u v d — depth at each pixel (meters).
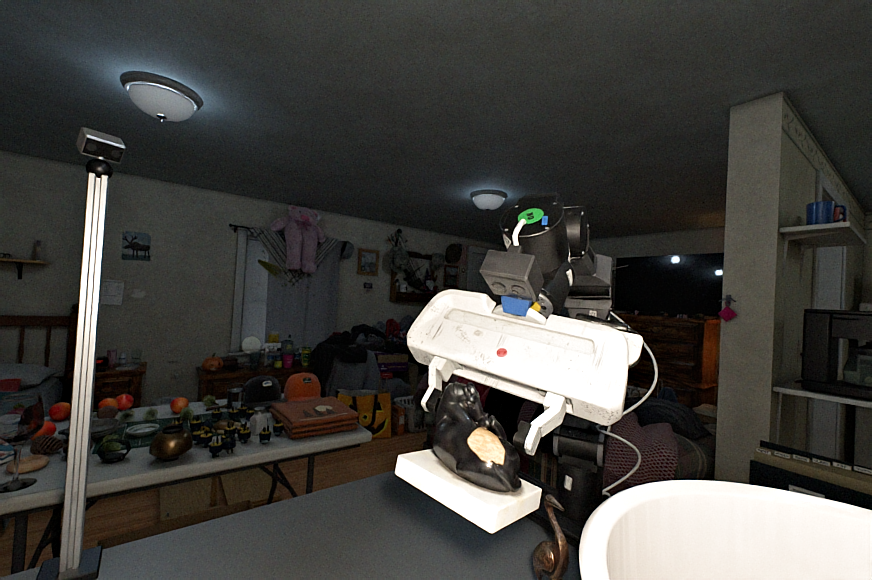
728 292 1.673
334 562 0.542
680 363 3.831
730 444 1.636
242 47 1.478
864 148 2.031
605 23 1.246
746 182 1.643
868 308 2.646
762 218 1.592
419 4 1.210
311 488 1.504
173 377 3.530
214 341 3.727
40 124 2.336
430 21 1.282
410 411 3.588
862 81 1.470
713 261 3.836
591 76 1.536
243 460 1.256
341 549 0.571
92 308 0.494
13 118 2.269
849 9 1.135
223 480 2.461
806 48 1.308
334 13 1.270
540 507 0.672
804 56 1.349
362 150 2.462
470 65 1.509
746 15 1.180
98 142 0.488
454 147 2.330
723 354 1.675
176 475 1.147
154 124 2.241
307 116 2.028
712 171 2.480
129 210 3.321
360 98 1.811
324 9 1.255
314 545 0.576
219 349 3.754
